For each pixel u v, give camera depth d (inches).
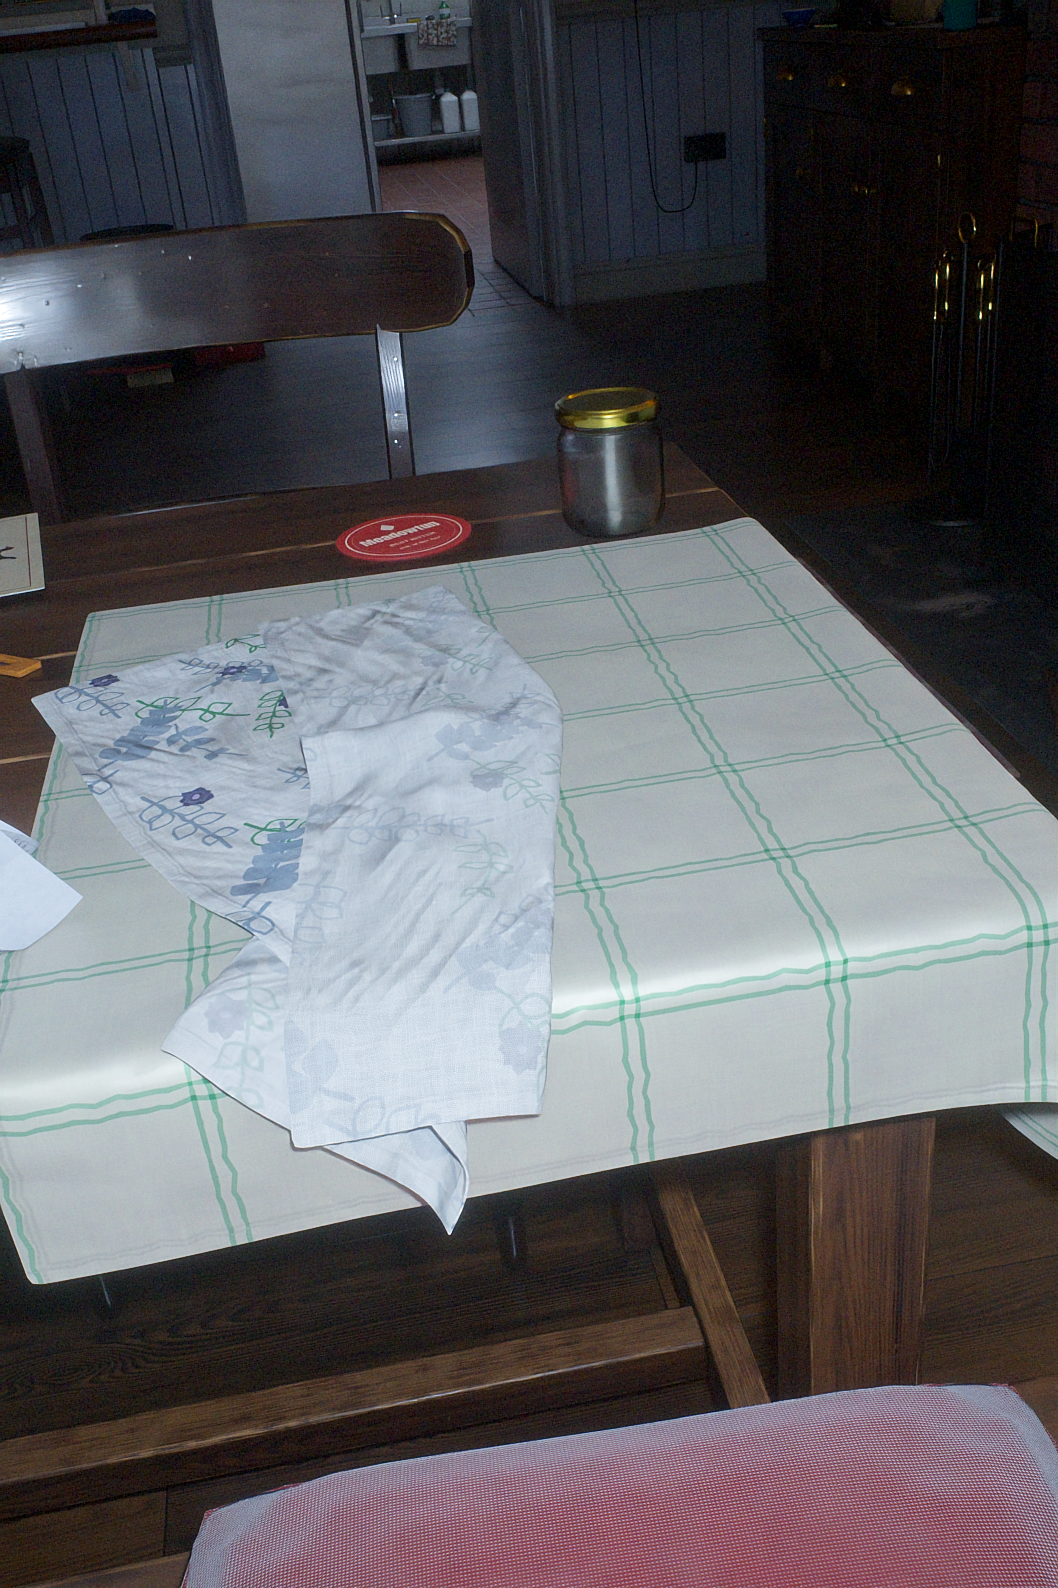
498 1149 22.42
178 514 44.34
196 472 158.95
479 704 29.68
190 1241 22.31
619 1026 21.80
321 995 21.61
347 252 55.06
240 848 26.07
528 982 21.39
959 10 127.61
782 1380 32.06
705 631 32.84
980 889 22.88
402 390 56.43
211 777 28.62
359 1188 22.41
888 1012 22.43
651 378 177.15
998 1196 57.32
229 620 36.11
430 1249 57.59
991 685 95.39
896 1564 21.15
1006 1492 22.38
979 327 115.13
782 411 159.01
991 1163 58.89
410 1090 20.69
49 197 204.14
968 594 108.85
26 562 41.05
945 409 142.73
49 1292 57.43
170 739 30.31
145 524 43.76
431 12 428.69
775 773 26.84
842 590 113.01
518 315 218.18
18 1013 22.41
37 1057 21.22
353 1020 21.23
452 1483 23.27
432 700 30.69
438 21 407.46
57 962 23.54
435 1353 53.17
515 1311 54.52
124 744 30.29
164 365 198.90
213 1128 21.46
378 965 22.12
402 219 54.23
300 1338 54.32
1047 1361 50.51
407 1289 55.91
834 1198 27.19
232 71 276.73
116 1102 21.04
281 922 23.39
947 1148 59.84
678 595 34.87
